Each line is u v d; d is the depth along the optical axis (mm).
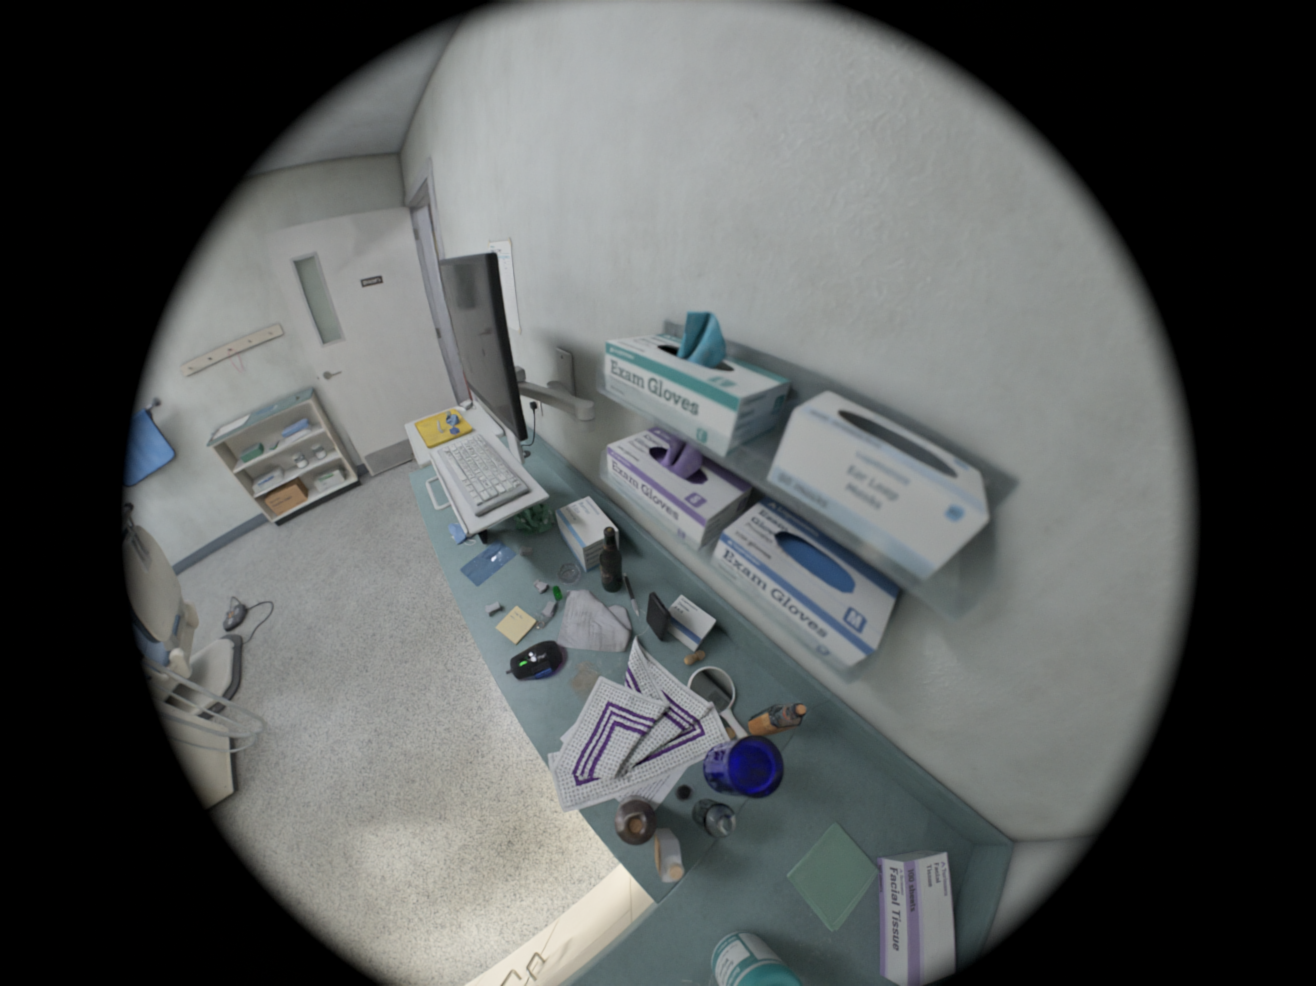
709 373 332
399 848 733
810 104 174
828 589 349
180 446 969
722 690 639
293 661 1116
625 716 583
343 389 1732
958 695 347
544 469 1158
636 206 384
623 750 523
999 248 149
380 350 1796
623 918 411
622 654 689
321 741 914
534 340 836
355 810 775
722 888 374
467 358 647
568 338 698
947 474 260
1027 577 236
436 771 986
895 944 245
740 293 355
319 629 1282
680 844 428
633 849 416
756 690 652
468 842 825
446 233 1025
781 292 318
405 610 1485
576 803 461
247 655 1035
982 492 205
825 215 238
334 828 692
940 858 323
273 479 1552
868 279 245
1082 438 158
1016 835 294
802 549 424
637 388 397
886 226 206
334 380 1649
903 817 442
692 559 739
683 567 769
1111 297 97
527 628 698
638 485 509
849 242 238
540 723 559
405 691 1191
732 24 147
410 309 1790
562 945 429
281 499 1650
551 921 678
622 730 559
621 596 801
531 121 406
